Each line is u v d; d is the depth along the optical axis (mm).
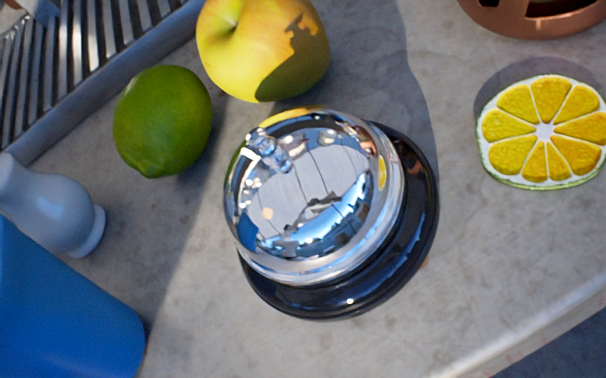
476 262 210
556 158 212
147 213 313
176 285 276
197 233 287
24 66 445
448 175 235
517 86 236
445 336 202
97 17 422
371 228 203
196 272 274
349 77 290
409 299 216
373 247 205
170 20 363
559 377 683
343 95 286
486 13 244
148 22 367
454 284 210
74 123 396
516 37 245
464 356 195
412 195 218
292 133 209
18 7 607
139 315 278
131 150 278
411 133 254
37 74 421
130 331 254
